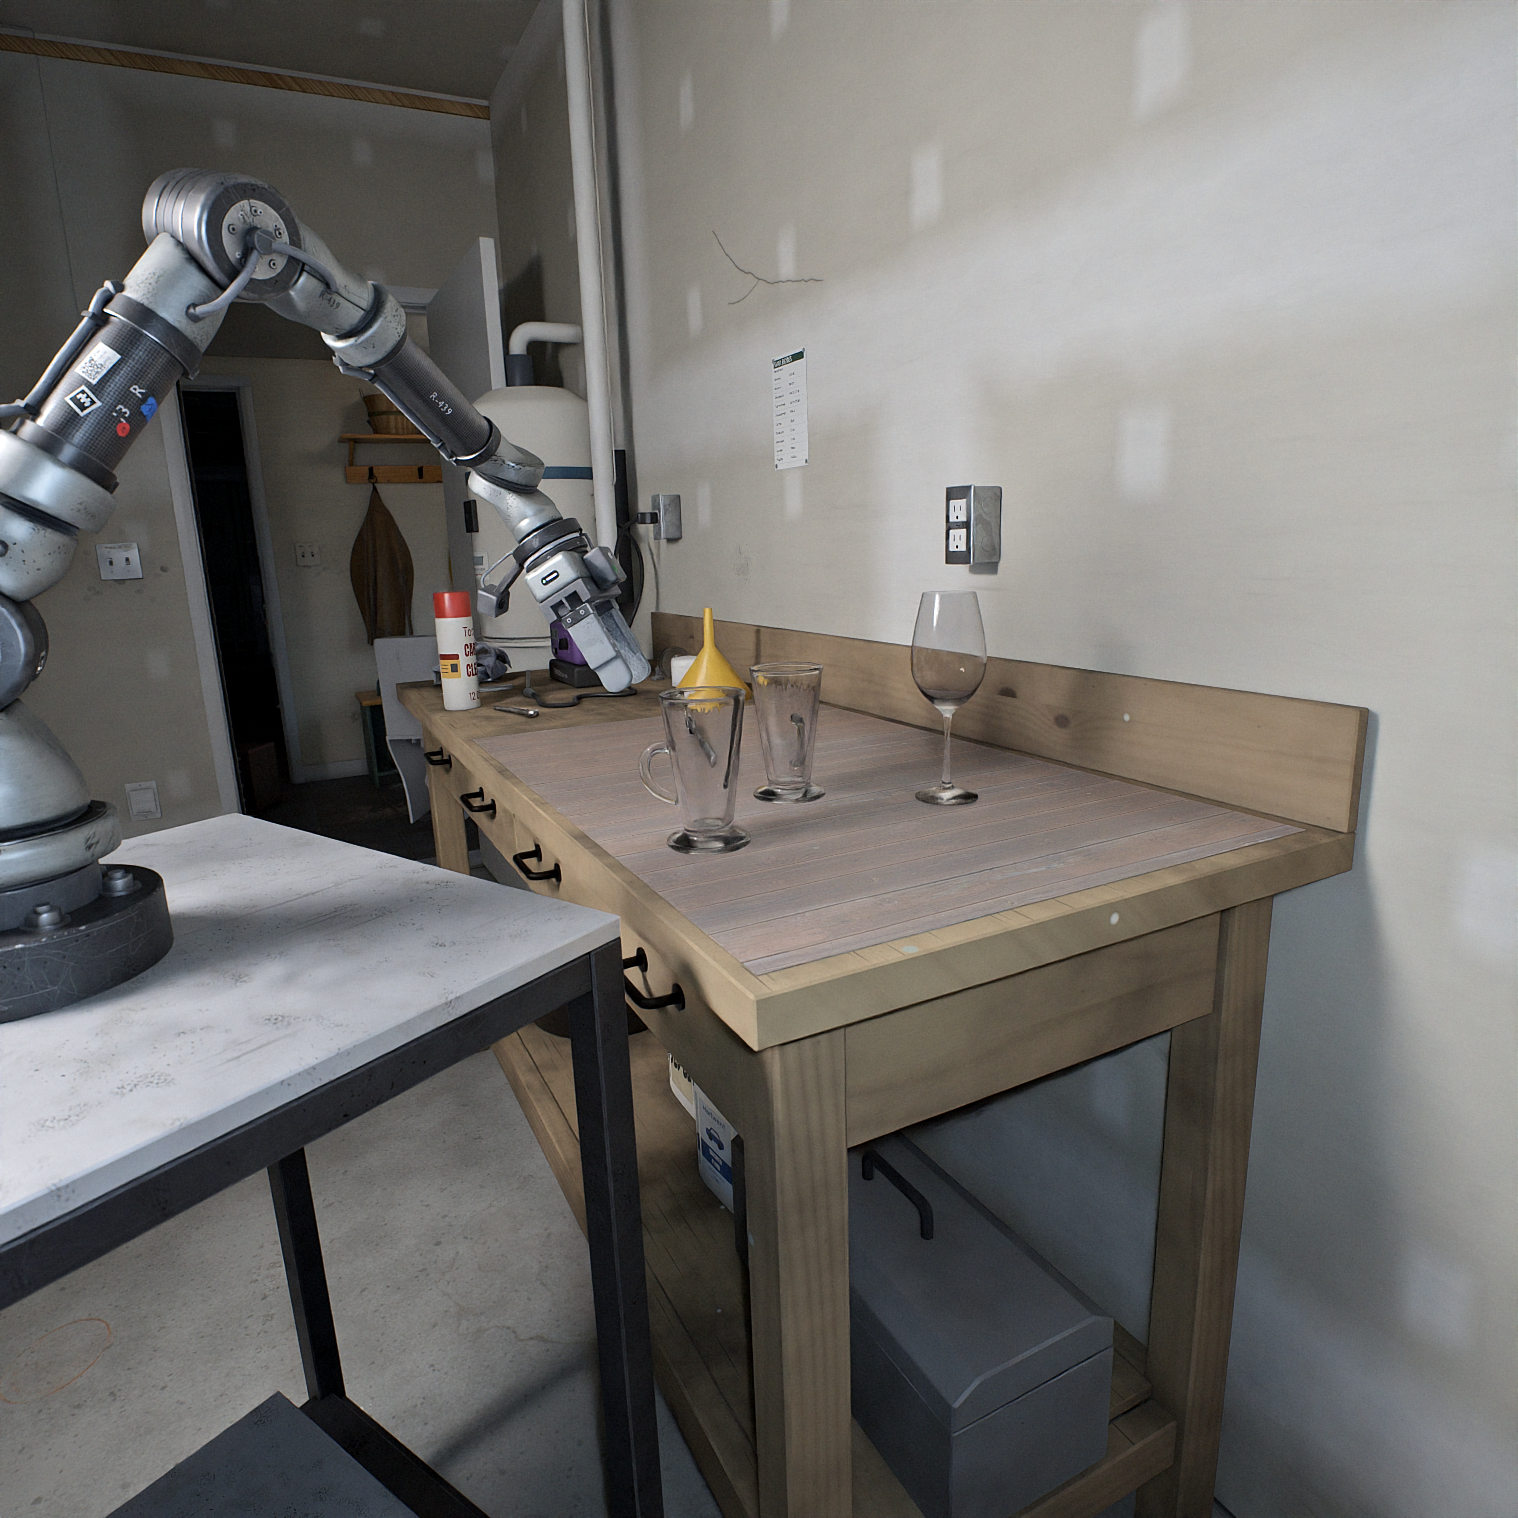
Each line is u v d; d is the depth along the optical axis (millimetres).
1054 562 1227
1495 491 779
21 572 560
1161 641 1096
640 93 2154
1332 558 908
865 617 1629
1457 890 846
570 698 1877
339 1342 1474
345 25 2745
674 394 2205
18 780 568
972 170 1262
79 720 3044
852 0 1436
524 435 2334
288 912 713
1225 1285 1042
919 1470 956
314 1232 1089
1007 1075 838
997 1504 943
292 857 844
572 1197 1528
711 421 2053
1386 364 841
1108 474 1132
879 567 1573
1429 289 802
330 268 661
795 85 1602
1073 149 1111
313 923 690
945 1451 907
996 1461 929
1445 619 826
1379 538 867
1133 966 889
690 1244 1355
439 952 633
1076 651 1214
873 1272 1037
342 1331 1495
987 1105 1504
